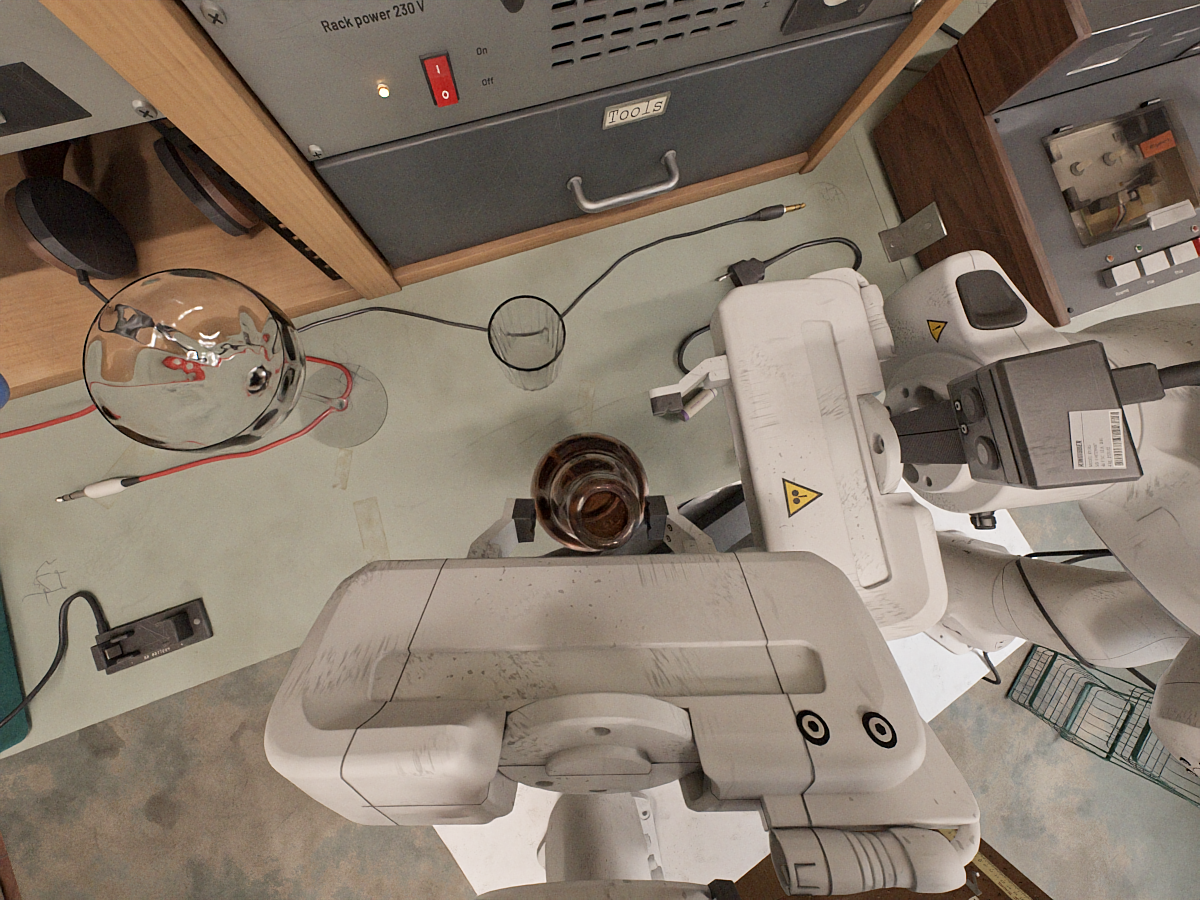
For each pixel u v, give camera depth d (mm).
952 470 186
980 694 1345
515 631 128
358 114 233
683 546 168
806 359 202
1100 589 423
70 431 370
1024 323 173
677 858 590
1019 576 490
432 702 111
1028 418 115
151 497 373
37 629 358
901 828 98
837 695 110
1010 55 331
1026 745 1350
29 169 324
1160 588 163
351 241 313
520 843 571
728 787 99
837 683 113
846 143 463
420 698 114
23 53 164
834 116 386
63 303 357
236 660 372
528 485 406
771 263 437
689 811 595
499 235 387
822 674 116
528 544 403
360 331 400
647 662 122
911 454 174
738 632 127
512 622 131
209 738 1122
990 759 1335
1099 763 1371
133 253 361
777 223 449
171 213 369
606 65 257
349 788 97
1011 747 1345
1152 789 1384
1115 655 418
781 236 448
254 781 1126
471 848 564
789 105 349
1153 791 1384
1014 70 332
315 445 389
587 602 137
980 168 374
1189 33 347
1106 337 173
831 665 117
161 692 365
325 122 231
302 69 202
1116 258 370
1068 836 1345
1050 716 1341
